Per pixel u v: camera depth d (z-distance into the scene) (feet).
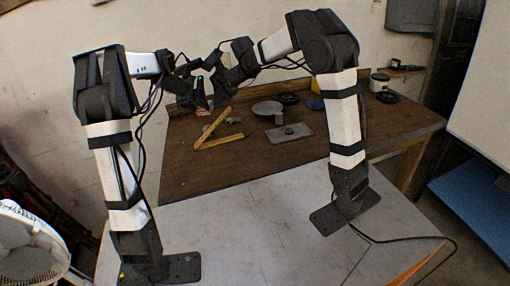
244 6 2.970
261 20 3.163
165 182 2.256
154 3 2.577
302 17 1.083
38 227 1.189
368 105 3.306
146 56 1.442
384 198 1.698
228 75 2.080
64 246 1.435
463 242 3.733
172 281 1.256
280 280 1.263
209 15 2.907
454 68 5.109
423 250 1.261
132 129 3.528
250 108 3.529
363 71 4.173
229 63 3.402
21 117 2.671
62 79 2.664
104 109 0.953
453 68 5.095
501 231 3.033
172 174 2.357
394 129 2.693
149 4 2.563
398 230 1.432
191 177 2.294
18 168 2.457
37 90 2.581
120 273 1.287
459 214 3.609
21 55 2.221
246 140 2.783
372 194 1.714
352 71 1.181
